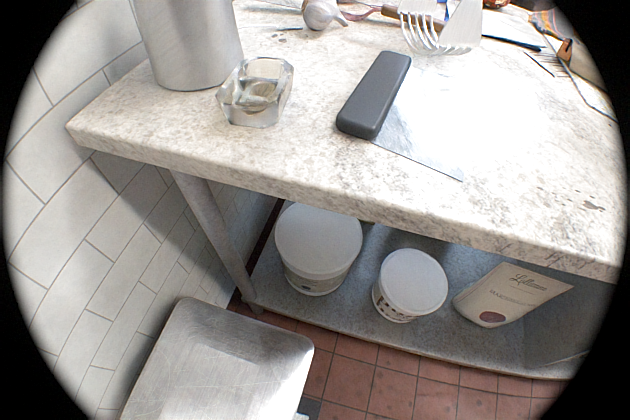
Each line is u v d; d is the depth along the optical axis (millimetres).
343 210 218
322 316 809
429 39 362
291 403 398
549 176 222
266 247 937
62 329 301
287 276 816
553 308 689
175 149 222
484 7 527
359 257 928
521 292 641
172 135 232
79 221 307
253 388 401
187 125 240
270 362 426
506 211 196
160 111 252
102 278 362
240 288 724
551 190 212
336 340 949
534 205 201
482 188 209
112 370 410
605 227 191
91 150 302
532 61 370
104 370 390
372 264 915
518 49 393
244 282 696
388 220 211
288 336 458
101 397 384
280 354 436
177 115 249
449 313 823
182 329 451
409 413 814
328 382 868
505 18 466
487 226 188
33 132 224
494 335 781
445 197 202
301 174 210
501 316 706
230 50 263
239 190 766
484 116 268
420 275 728
